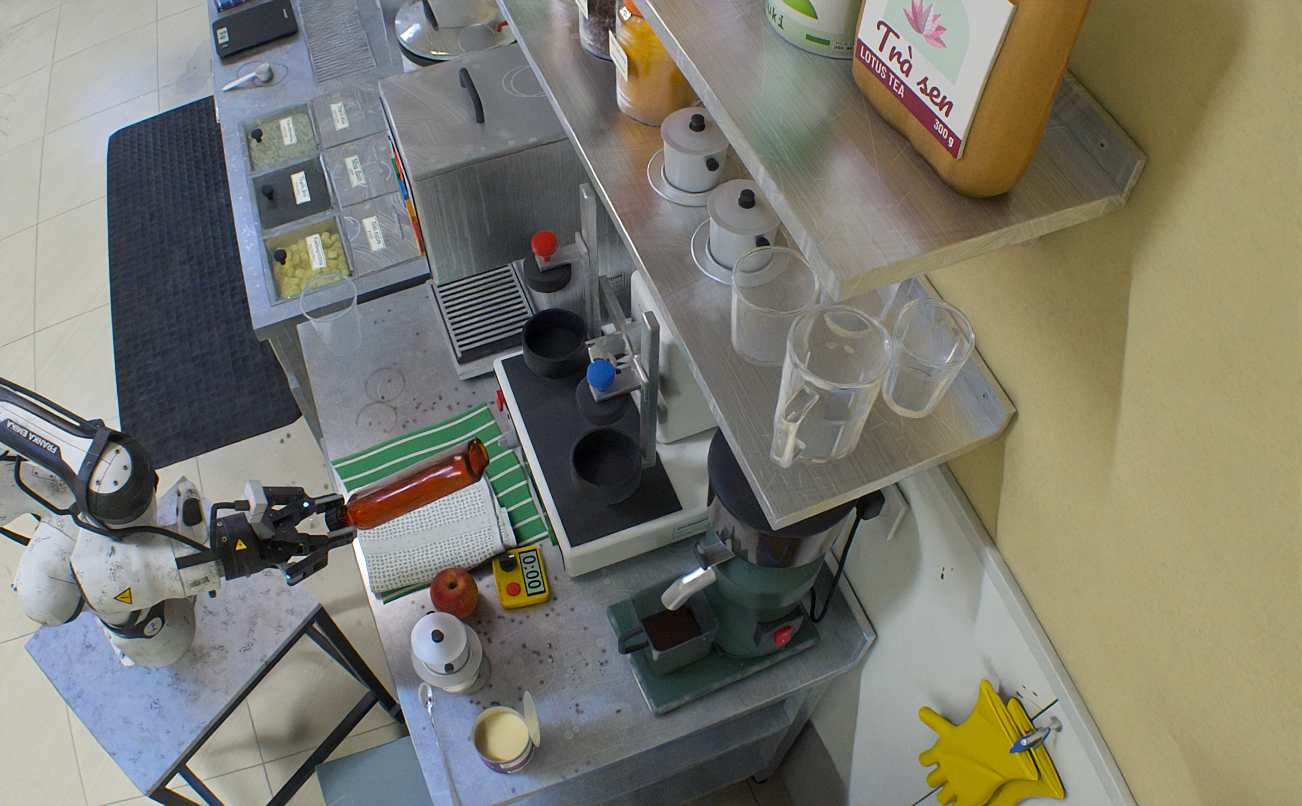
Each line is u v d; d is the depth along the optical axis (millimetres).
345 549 2359
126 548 1035
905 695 1244
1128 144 584
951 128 553
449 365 1619
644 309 1265
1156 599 704
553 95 1081
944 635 1079
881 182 596
